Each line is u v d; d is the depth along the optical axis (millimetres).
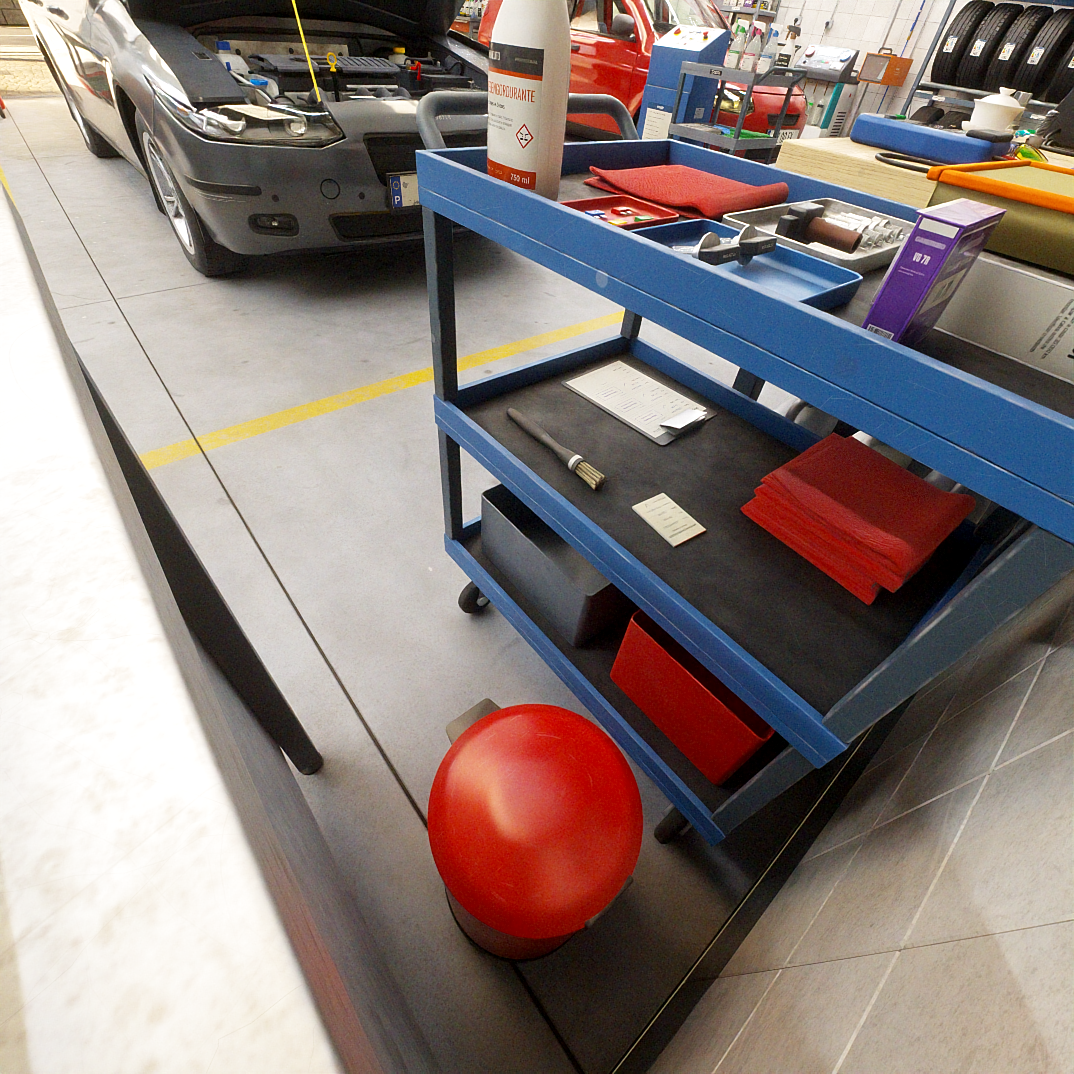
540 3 459
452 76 2473
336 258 2657
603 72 4450
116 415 1591
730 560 659
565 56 491
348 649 1098
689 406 909
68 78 3060
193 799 85
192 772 87
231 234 1936
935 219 299
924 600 639
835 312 428
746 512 716
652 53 3524
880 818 607
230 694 588
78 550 118
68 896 74
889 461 711
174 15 2055
